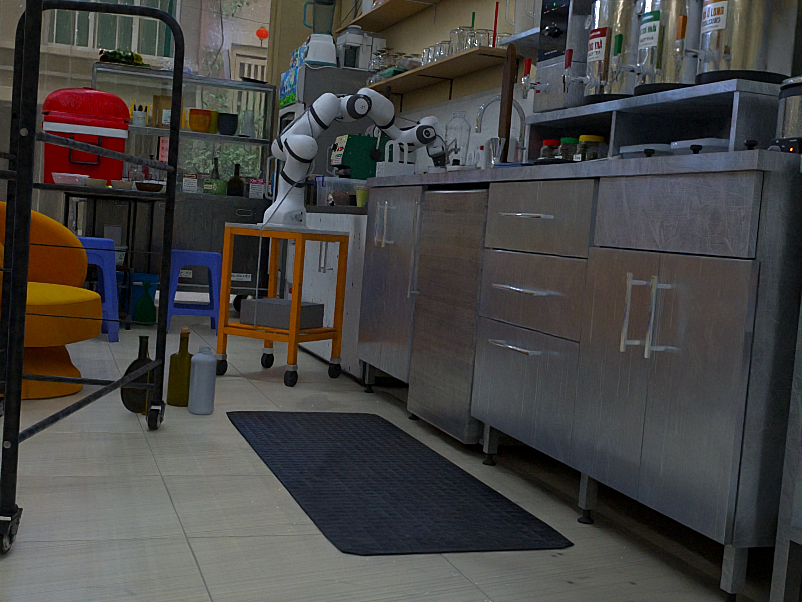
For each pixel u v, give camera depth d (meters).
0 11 10.542
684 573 2.130
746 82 2.513
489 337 2.914
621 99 3.010
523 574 2.041
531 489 2.743
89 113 5.695
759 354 1.867
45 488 2.385
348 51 6.080
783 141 2.336
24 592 1.744
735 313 1.883
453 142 5.107
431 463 2.925
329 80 5.946
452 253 3.224
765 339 1.868
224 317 4.237
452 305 3.201
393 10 5.743
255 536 2.151
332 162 5.642
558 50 3.427
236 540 2.115
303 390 4.048
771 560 2.268
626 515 2.550
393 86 5.644
